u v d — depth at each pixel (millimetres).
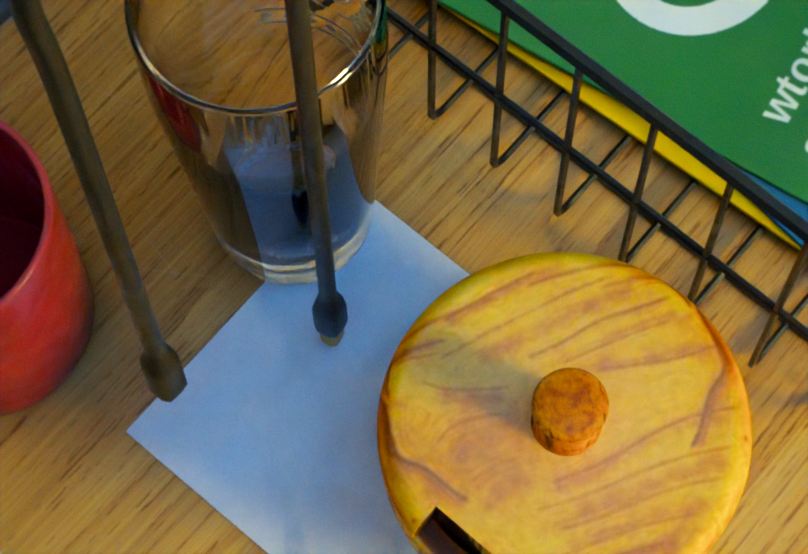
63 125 449
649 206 717
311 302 781
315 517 754
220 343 776
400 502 674
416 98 810
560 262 698
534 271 697
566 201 790
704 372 685
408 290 783
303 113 586
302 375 772
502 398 682
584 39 802
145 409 769
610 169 799
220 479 759
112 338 778
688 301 696
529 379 684
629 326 690
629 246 789
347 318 756
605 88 659
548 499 671
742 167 785
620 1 808
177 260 788
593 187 797
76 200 796
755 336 777
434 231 791
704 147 650
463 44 817
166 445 763
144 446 763
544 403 658
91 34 820
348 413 767
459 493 672
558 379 661
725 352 689
